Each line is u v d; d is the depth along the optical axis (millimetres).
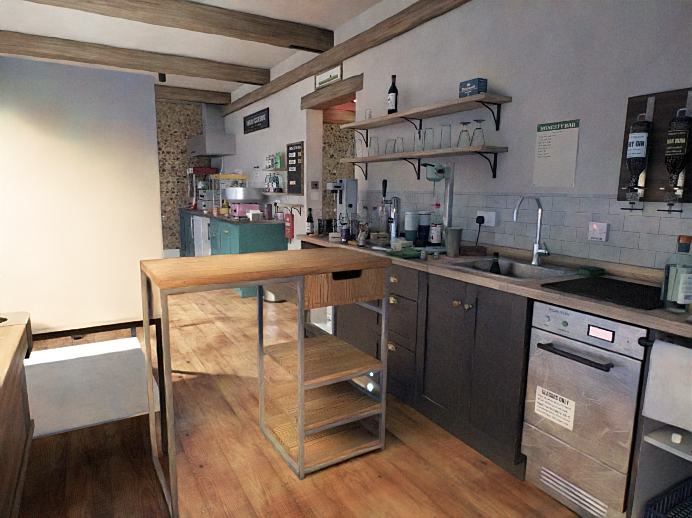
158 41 4627
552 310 1802
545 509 1876
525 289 1854
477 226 2857
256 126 6186
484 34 2710
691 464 1782
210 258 2084
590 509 1772
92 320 1964
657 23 1913
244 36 3905
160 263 1933
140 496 1926
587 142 2212
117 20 4051
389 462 2186
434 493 1967
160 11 3493
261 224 5349
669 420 1355
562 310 1764
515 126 2566
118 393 2375
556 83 2331
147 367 2079
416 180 3353
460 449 2302
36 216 1805
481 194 2810
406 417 2617
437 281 2346
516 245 2610
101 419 2110
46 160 1794
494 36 2647
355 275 2271
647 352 1501
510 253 2636
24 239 1796
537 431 1901
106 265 1960
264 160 6043
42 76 1748
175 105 8024
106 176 1910
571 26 2240
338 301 2006
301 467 2035
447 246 2635
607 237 2147
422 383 2515
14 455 1351
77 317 1933
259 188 5752
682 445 1482
